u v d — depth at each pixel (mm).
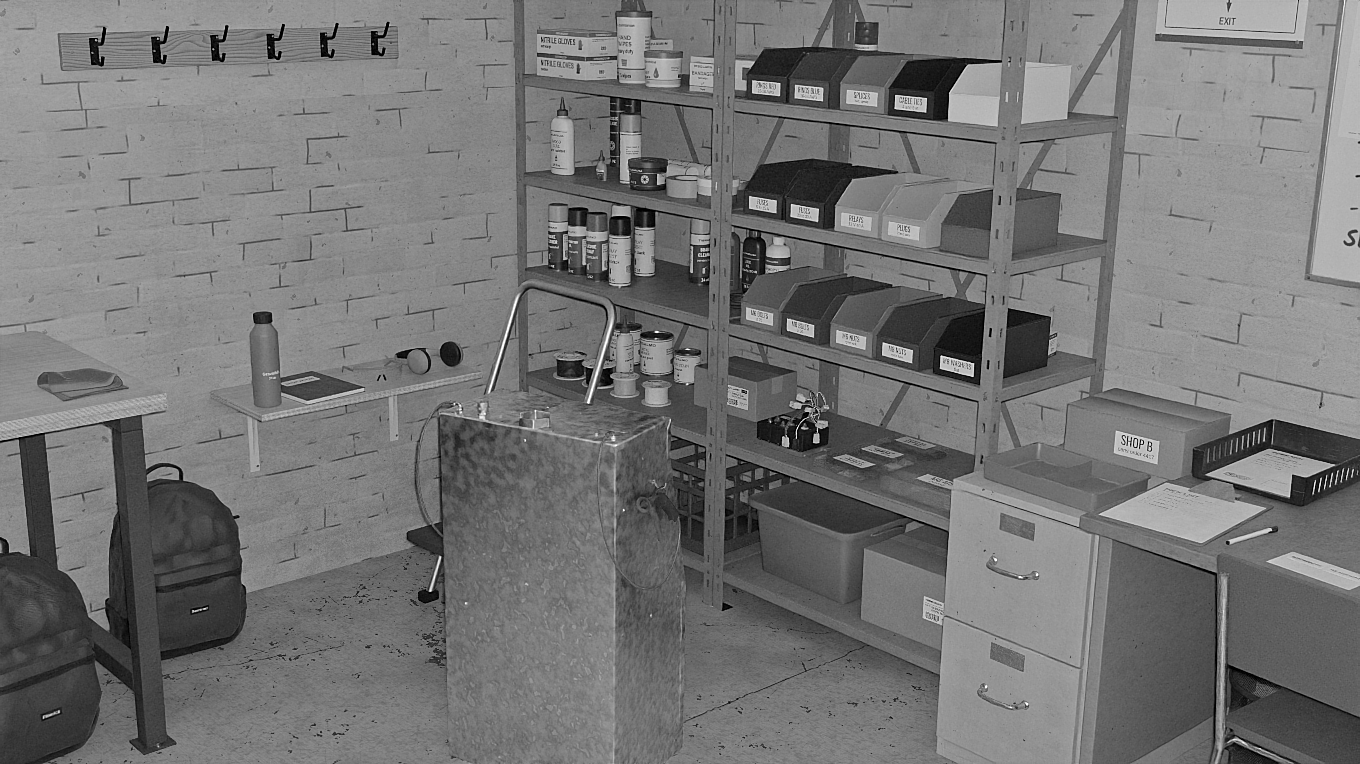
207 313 4281
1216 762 2889
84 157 3970
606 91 4466
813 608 4194
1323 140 3388
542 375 4994
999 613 3456
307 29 4283
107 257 4063
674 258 5068
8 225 3880
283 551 4597
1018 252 3663
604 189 4547
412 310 4724
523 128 4829
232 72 4186
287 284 4425
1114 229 3814
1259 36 3477
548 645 3426
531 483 3348
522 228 4873
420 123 4607
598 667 3371
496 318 4941
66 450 4096
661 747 3602
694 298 4541
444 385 4860
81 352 3767
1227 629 2787
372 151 4519
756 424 4510
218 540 4102
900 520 4240
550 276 4816
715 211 4212
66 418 3301
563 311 5117
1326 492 3241
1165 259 3746
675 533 3511
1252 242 3574
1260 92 3501
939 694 3629
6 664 3428
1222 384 3689
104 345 4106
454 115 4680
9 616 3447
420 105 4595
